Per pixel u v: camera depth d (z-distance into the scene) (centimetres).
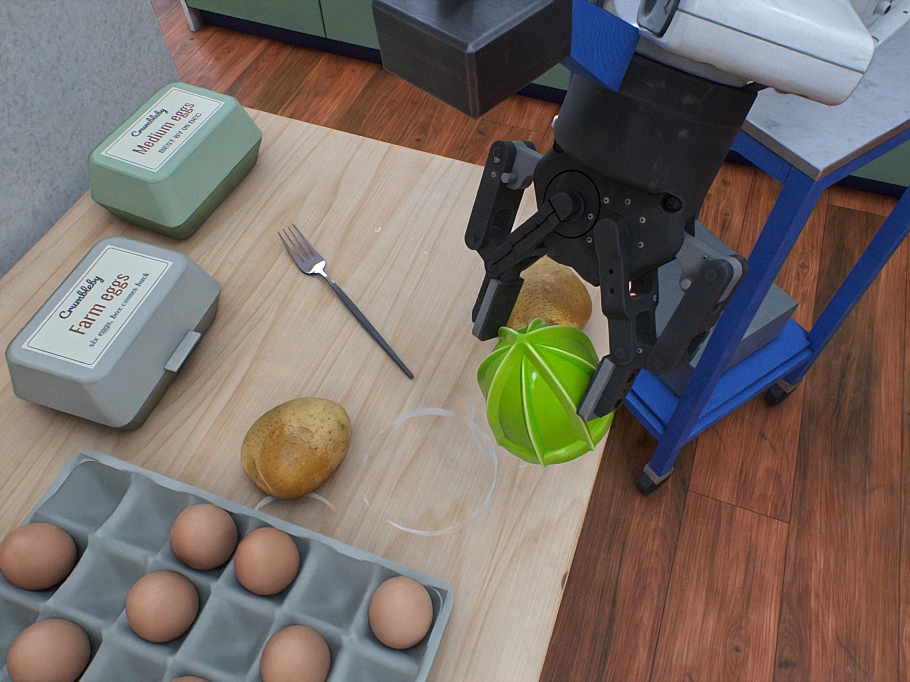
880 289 168.7
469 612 50.2
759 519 136.8
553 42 20.7
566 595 129.0
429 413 59.4
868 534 135.1
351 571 50.0
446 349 63.1
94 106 75.4
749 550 133.4
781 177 76.9
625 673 121.6
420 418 59.1
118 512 51.8
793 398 152.0
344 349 63.2
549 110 208.3
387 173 76.3
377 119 206.8
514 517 54.1
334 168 76.9
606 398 35.2
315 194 74.6
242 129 72.2
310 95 213.5
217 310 65.9
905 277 170.6
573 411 36.4
